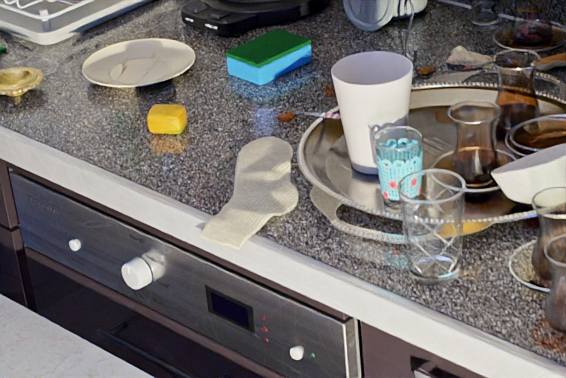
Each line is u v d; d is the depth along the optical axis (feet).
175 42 6.596
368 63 5.500
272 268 5.138
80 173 5.772
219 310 5.697
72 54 6.726
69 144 5.947
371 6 6.617
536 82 6.041
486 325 4.605
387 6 6.559
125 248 5.998
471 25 6.595
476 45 6.407
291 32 6.713
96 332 6.471
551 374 4.369
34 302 6.862
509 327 4.584
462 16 6.691
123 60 6.562
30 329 5.867
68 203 6.167
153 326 6.105
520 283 4.788
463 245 5.019
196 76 6.397
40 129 6.089
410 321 4.728
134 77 6.411
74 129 6.060
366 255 5.021
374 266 4.957
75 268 6.360
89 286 6.341
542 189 4.966
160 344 6.127
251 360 5.706
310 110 6.011
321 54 6.475
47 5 7.238
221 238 5.217
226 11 6.759
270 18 6.752
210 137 5.886
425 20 6.690
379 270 4.933
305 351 5.413
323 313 5.252
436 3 6.848
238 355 5.747
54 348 5.738
